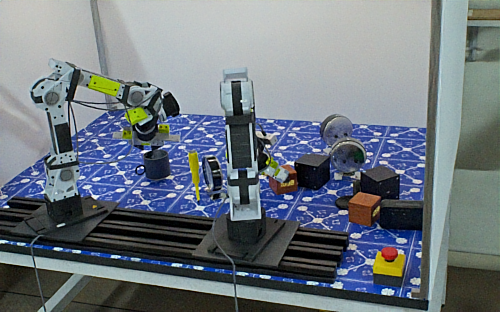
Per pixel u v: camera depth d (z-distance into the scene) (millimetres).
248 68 2725
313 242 1885
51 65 1881
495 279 2975
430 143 1490
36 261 2030
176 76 2843
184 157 2498
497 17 2472
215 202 2169
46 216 2040
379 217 1959
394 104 2594
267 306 2912
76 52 2746
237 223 1812
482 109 2770
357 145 2203
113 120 2890
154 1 2738
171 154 2530
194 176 2107
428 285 1629
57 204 1977
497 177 2866
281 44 2641
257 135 2130
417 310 1678
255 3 2607
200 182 2304
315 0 2529
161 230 1964
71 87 1885
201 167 2410
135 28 2814
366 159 2228
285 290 1769
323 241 1867
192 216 2013
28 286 3170
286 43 2633
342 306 1745
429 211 1550
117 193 2272
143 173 2334
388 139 2519
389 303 1684
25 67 2454
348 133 2430
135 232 1966
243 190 1785
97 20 2835
